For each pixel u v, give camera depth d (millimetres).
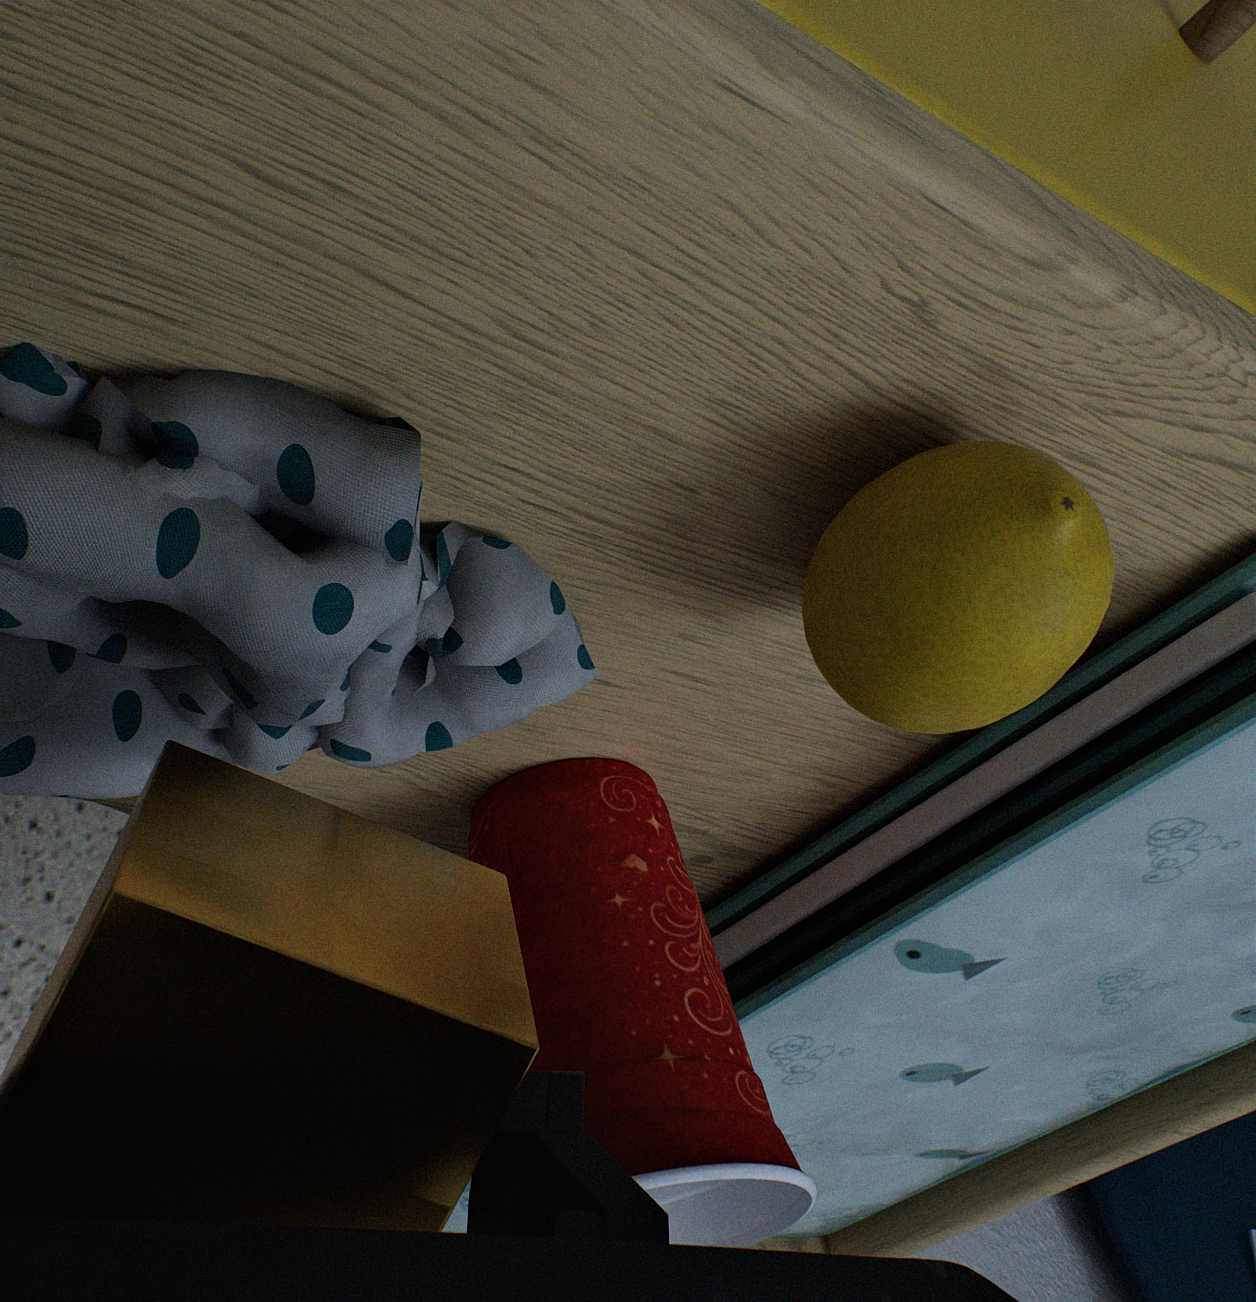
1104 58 394
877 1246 721
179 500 261
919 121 280
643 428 310
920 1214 707
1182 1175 919
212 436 267
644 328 288
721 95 250
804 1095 535
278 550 267
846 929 480
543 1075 233
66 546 253
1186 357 326
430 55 234
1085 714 408
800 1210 383
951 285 295
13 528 251
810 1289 183
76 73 226
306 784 394
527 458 310
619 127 251
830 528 326
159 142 238
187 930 202
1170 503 368
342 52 231
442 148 248
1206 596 390
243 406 271
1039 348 314
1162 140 388
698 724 408
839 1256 190
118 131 235
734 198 267
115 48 225
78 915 347
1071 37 384
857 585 309
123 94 230
